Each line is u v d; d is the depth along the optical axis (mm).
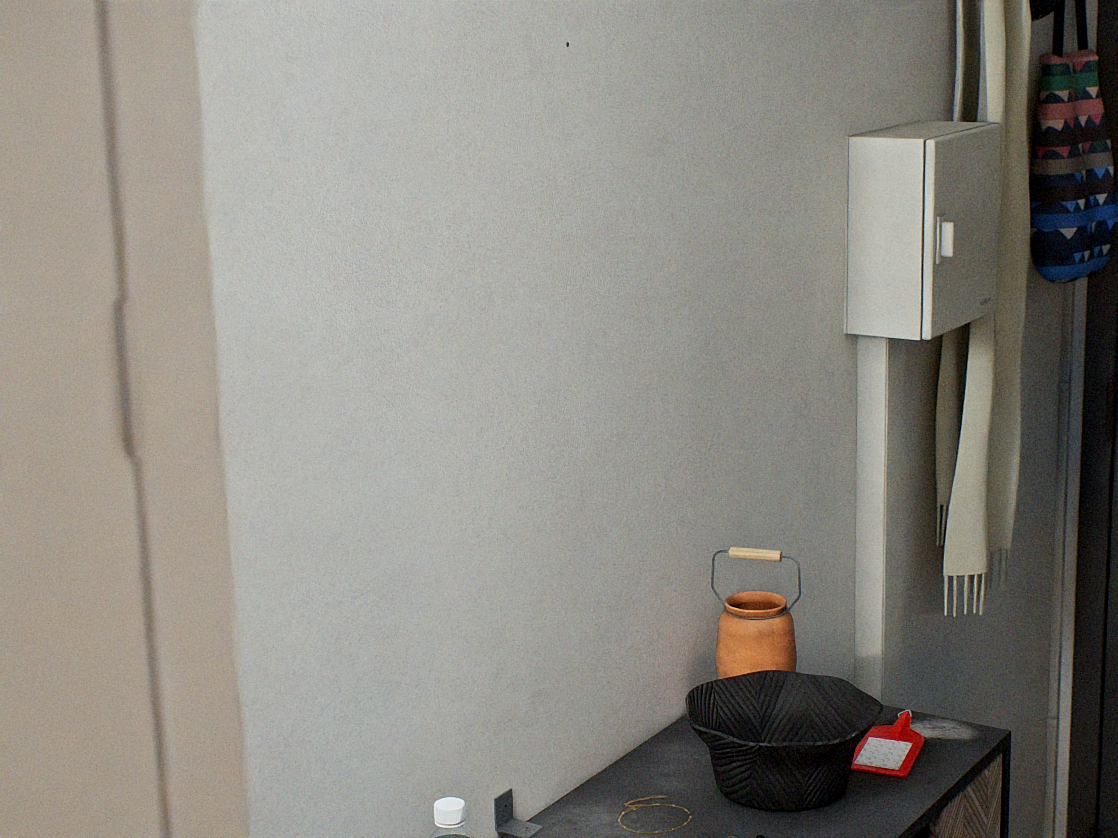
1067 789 3443
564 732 2063
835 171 2465
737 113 2233
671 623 2234
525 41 1865
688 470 2228
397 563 1785
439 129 1767
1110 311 3208
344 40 1643
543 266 1933
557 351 1971
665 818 1986
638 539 2149
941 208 2457
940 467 2810
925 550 2857
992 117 2641
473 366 1851
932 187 2430
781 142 2333
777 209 2343
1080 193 2936
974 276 2576
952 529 2778
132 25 680
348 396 1699
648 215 2092
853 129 2496
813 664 2572
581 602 2063
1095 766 3393
